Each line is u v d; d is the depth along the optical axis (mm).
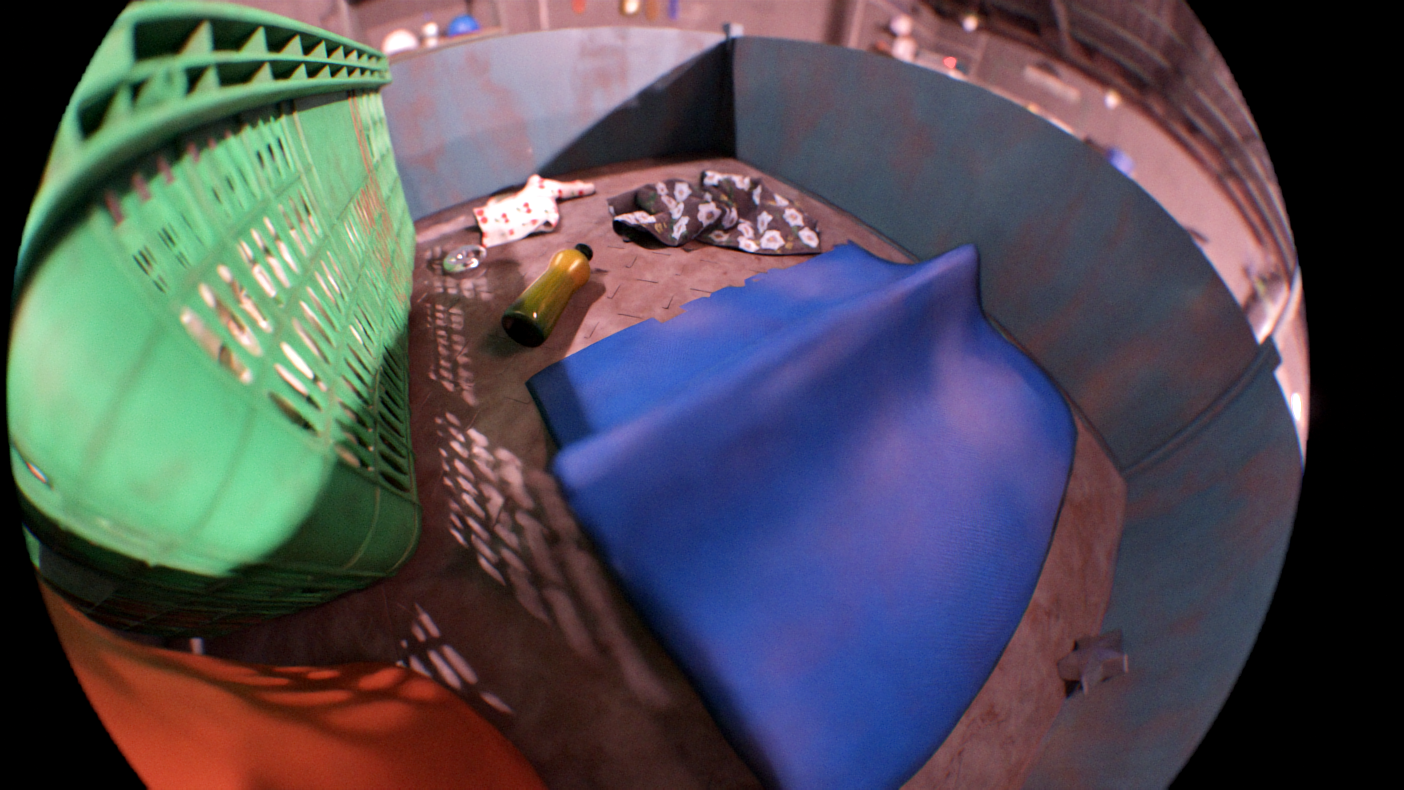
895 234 499
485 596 191
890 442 215
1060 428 236
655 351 328
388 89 346
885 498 192
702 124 718
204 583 56
